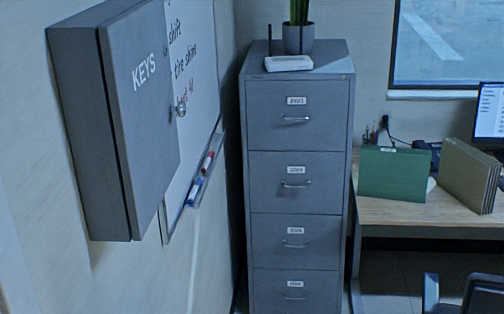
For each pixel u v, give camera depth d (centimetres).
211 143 184.2
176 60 136.3
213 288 206.2
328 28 254.3
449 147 222.4
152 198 90.0
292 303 254.1
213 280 205.9
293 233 234.8
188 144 151.9
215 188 207.5
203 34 171.8
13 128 62.6
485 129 245.6
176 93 136.8
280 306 255.8
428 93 265.2
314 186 222.8
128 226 83.6
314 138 212.6
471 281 140.8
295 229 233.7
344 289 280.1
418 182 217.6
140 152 83.1
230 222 251.8
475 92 264.2
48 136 71.3
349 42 256.3
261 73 204.2
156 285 125.3
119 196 80.6
